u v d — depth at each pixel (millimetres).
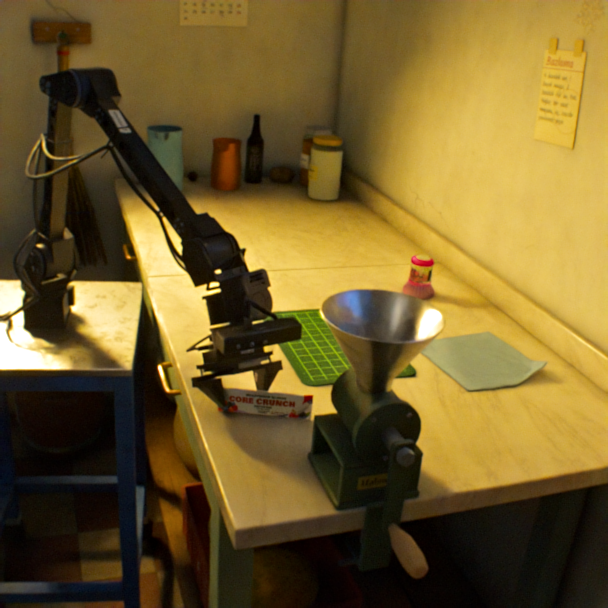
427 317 984
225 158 2312
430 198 1971
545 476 1085
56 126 1353
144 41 2276
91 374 1420
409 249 1975
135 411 1918
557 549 1435
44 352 1459
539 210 1528
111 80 1273
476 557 1839
